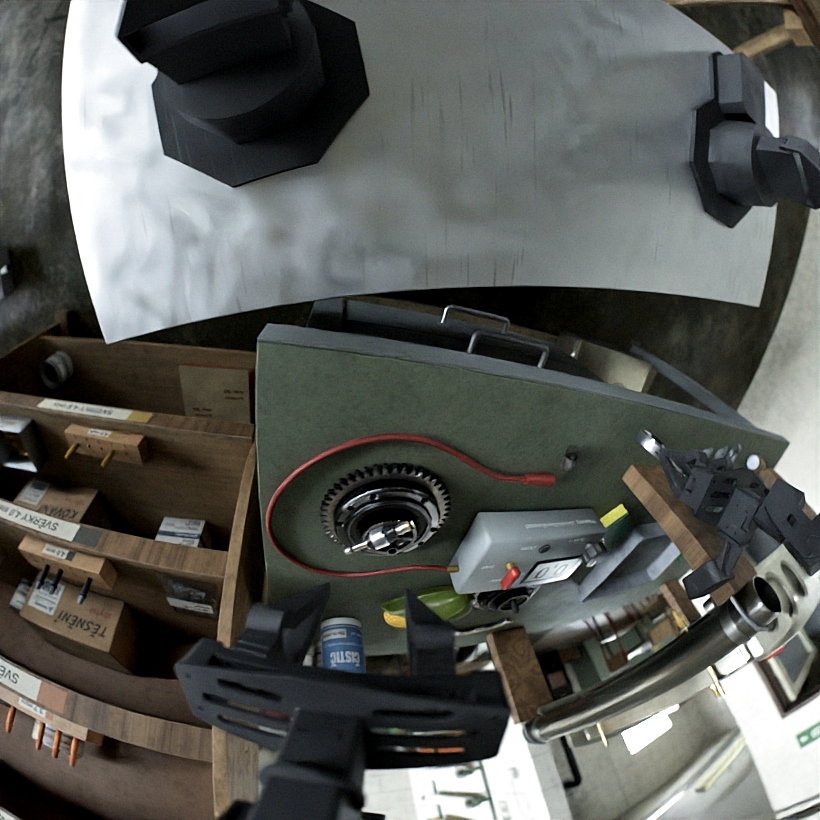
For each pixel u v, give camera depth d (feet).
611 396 1.072
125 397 2.860
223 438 1.773
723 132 0.676
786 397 4.200
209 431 1.751
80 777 0.590
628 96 0.722
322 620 1.649
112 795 0.616
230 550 1.335
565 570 1.386
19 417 1.428
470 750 0.318
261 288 1.013
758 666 3.241
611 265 1.125
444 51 0.651
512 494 1.258
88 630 1.142
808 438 3.588
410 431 1.013
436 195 0.933
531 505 1.323
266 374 0.842
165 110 0.596
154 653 1.579
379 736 0.327
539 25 0.578
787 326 4.086
